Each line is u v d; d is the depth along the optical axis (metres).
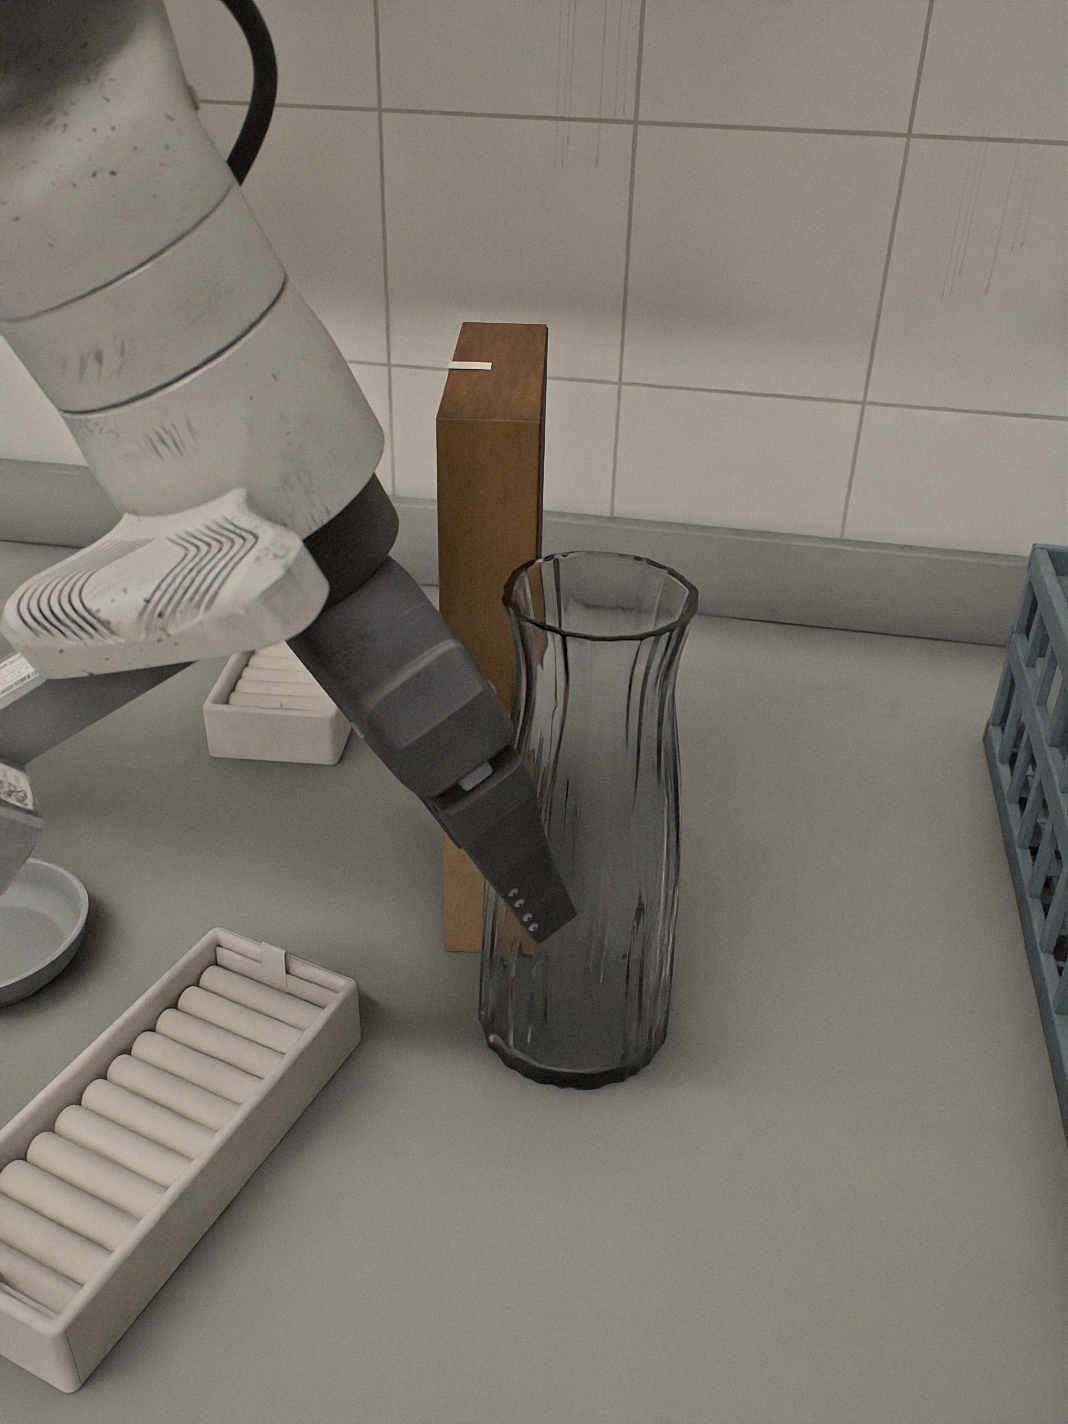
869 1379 0.408
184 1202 0.429
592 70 0.704
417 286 0.786
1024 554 0.801
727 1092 0.507
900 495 0.796
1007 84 0.669
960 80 0.672
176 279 0.292
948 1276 0.440
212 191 0.296
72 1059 0.515
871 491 0.798
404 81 0.725
